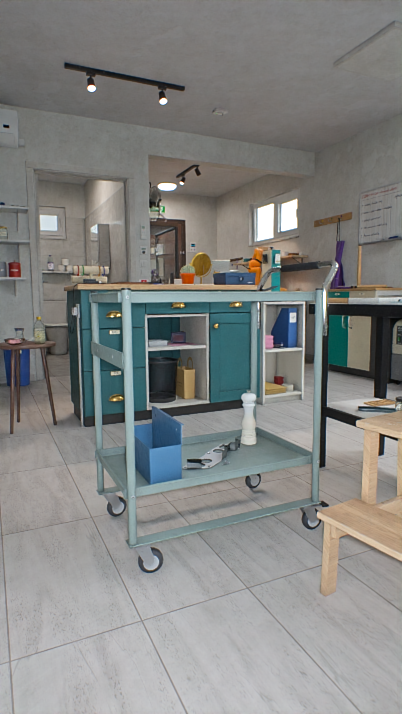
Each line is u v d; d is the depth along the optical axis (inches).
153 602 48.53
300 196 240.20
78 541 60.93
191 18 118.22
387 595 49.34
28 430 113.29
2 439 106.10
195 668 39.80
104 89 157.64
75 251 289.00
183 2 111.82
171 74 147.54
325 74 148.41
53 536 62.28
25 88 156.40
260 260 247.51
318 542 60.17
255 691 37.42
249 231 288.24
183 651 41.74
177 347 122.26
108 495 66.33
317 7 114.18
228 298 54.83
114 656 41.22
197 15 116.99
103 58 137.42
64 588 51.01
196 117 182.59
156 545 59.77
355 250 206.88
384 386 91.35
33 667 40.06
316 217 229.68
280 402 141.49
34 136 174.42
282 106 172.84
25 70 144.18
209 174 266.17
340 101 168.88
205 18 118.27
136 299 50.13
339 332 193.70
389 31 122.13
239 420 120.93
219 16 117.48
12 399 109.86
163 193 309.14
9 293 176.42
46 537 62.03
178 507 70.64
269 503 71.76
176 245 208.65
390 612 46.67
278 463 60.43
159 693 37.31
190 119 184.57
